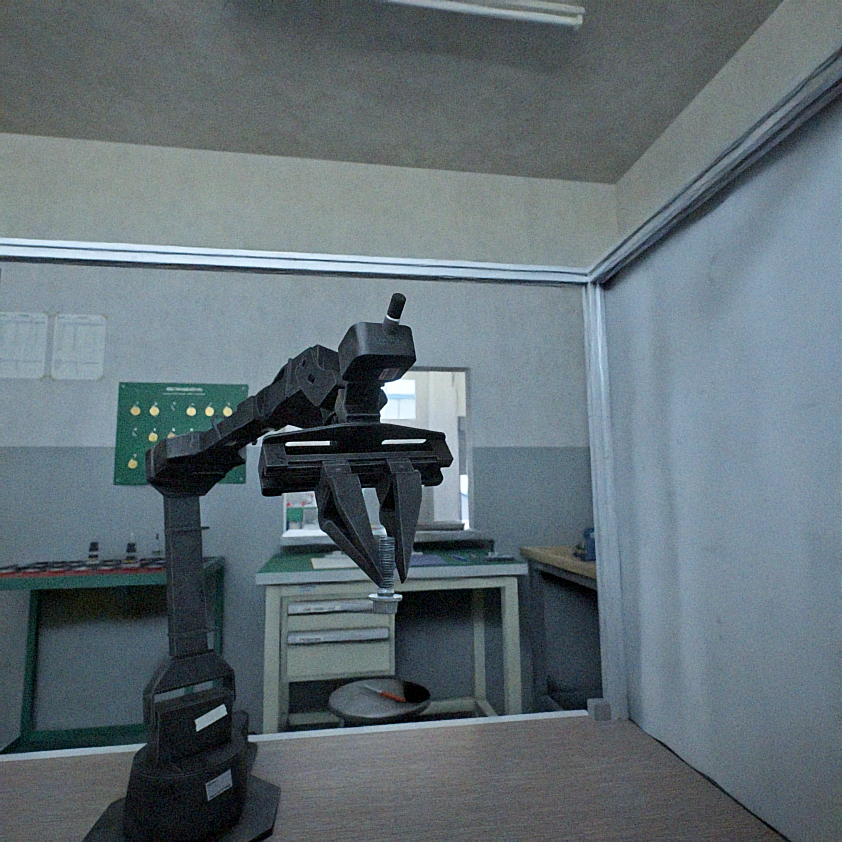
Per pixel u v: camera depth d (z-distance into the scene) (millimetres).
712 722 728
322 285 2679
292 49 2073
